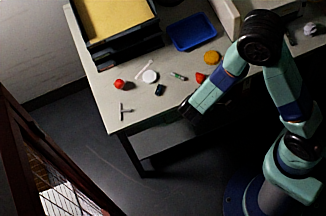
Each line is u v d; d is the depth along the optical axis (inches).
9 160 26.99
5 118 28.16
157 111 62.52
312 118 45.49
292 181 54.81
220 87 45.93
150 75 64.22
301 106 43.78
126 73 65.30
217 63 64.49
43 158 37.14
